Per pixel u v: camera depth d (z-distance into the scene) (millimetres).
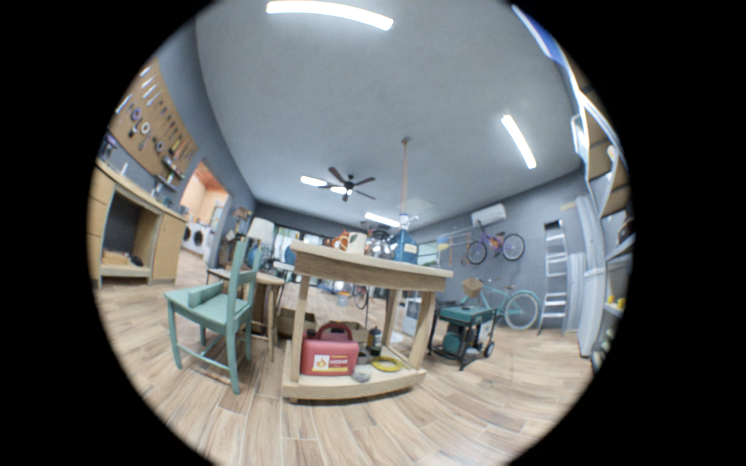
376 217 4840
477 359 913
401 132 1813
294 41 631
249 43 473
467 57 567
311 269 591
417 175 2652
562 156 775
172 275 910
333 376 573
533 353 574
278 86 1180
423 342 747
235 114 1469
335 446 195
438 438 195
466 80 822
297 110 1593
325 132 1998
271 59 786
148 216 599
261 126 1820
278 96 1331
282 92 1279
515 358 665
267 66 863
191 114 841
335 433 276
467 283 2447
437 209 3728
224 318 435
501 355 831
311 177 3278
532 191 1755
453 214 3781
